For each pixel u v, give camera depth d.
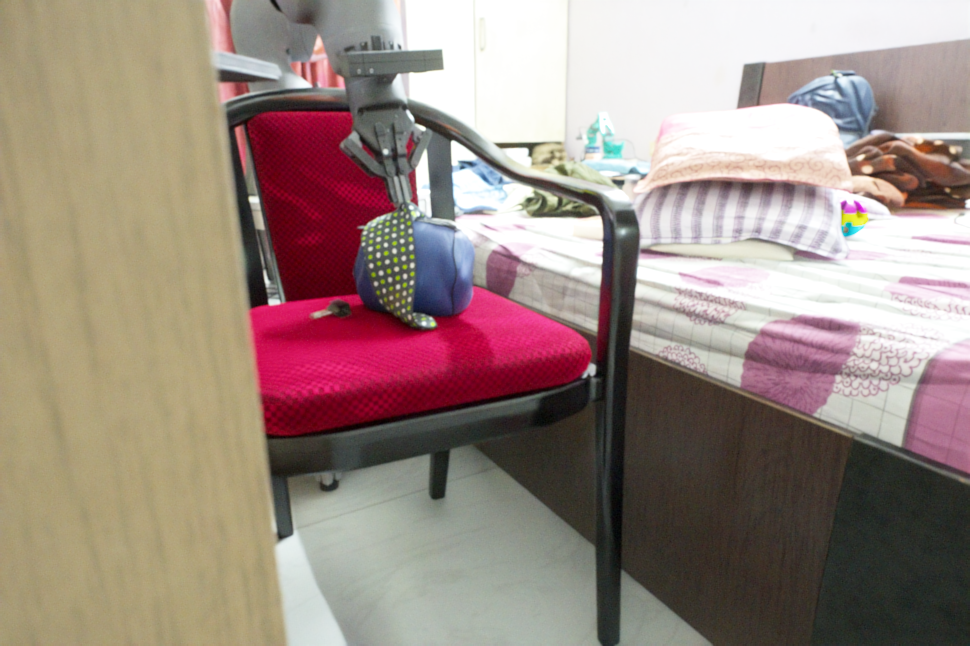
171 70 0.202
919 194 1.787
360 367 0.668
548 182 0.861
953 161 1.773
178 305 0.220
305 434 0.635
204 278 0.222
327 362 0.669
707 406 0.866
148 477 0.229
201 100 0.208
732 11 3.041
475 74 3.846
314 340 0.737
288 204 0.984
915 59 2.341
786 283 0.940
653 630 0.940
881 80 2.447
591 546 1.134
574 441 1.139
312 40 1.280
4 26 0.179
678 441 0.917
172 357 0.223
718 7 3.105
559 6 4.016
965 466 0.618
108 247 0.205
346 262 1.013
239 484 0.247
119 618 0.236
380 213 1.039
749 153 1.169
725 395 0.839
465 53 3.771
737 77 3.073
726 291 0.900
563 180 0.832
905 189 1.742
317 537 1.168
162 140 0.205
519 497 1.290
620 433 0.817
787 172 1.141
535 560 1.098
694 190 1.243
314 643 0.923
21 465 0.207
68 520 0.219
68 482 0.216
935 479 0.622
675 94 3.419
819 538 0.738
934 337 0.685
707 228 1.141
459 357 0.703
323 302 0.904
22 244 0.193
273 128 0.981
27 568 0.216
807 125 1.232
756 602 0.829
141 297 0.213
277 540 1.161
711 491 0.873
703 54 3.223
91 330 0.208
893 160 1.699
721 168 1.179
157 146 0.205
